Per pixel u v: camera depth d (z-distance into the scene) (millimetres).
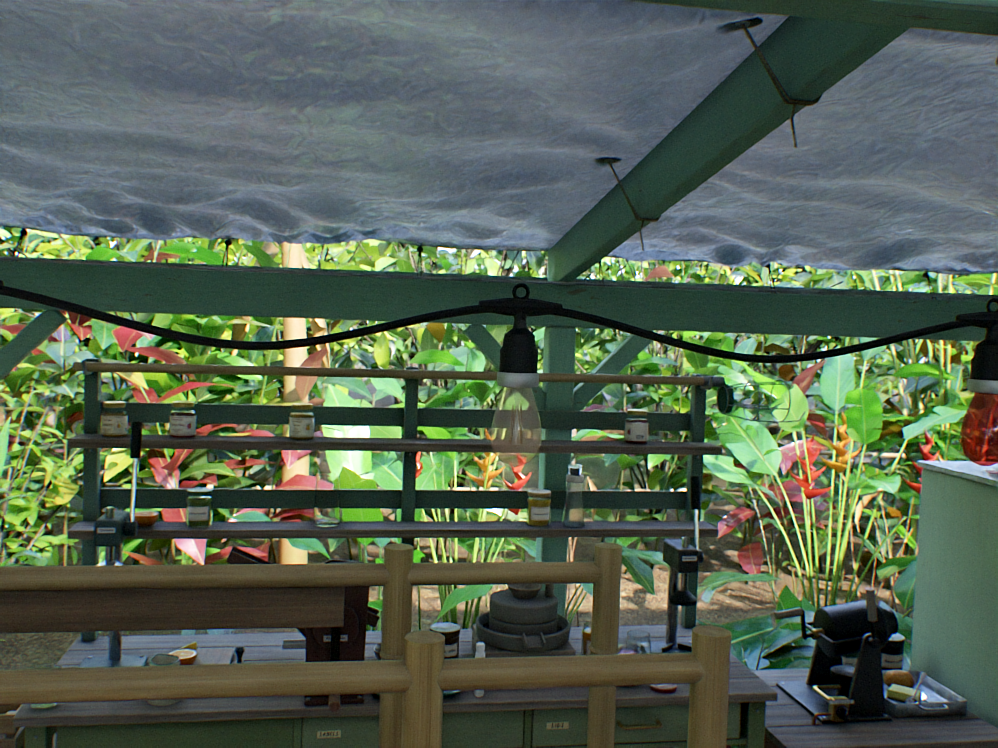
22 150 2099
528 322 3105
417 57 1574
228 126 1886
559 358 3119
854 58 1386
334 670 959
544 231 2985
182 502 2915
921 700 3025
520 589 2738
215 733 2412
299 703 2446
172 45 1511
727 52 1681
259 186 2341
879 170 2160
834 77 1455
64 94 1717
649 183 2222
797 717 2867
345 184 2301
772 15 1530
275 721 2436
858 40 1340
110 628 1325
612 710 1423
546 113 1884
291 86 1653
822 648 2997
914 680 3177
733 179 2354
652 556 5576
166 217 2787
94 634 2855
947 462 3298
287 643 2513
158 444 2733
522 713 2542
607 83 1711
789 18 1548
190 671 938
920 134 1991
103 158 2145
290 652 2815
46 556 5310
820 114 1902
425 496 3038
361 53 1553
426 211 2576
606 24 1413
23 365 6204
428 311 3049
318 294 2988
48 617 1310
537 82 1716
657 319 3177
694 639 1030
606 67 1626
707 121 1882
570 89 1734
